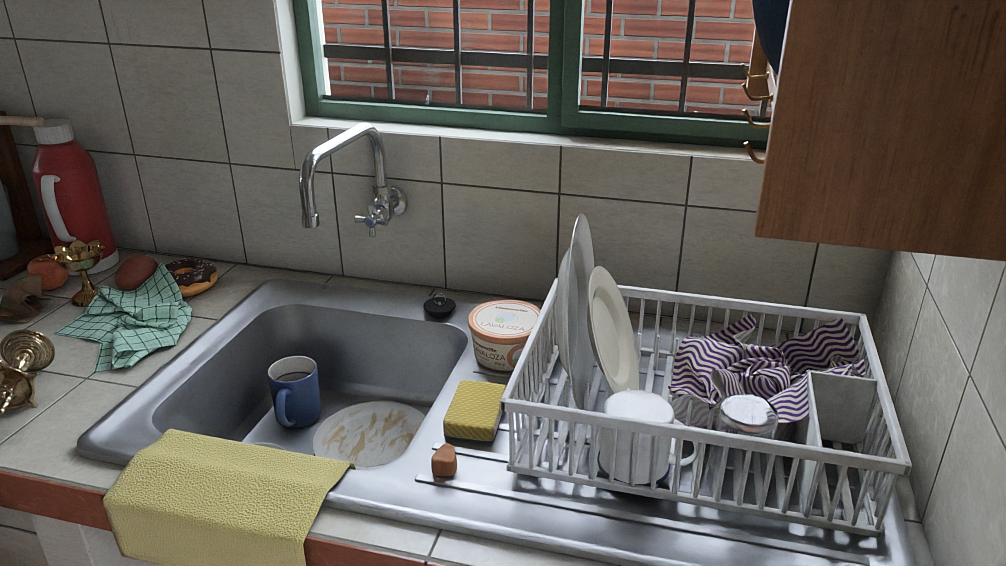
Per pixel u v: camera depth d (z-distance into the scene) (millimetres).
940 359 870
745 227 1185
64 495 934
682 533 851
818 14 515
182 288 1332
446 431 992
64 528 997
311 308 1324
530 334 1003
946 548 785
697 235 1211
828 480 923
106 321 1266
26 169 1508
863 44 516
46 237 1575
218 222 1444
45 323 1273
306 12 1278
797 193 570
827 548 831
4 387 1031
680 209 1199
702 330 1248
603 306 1052
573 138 1239
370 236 1254
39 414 1055
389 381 1338
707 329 1111
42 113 1438
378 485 921
